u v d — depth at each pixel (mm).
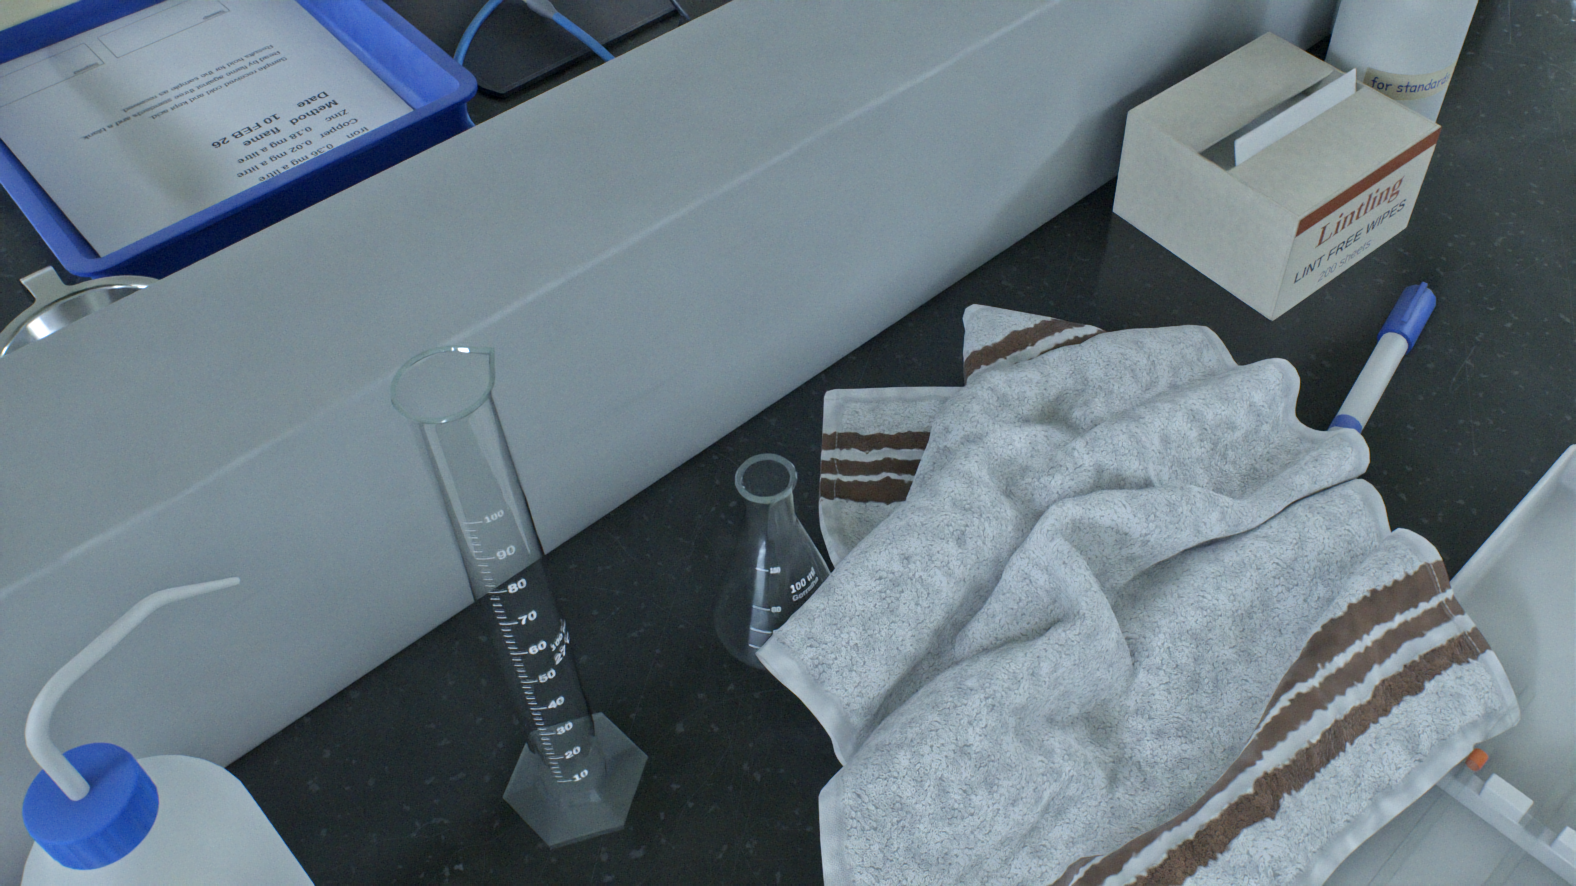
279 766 618
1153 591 648
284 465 546
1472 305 802
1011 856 578
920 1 736
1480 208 860
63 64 980
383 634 641
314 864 588
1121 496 641
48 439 538
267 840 486
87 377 560
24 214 879
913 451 730
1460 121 919
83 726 548
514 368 604
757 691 640
